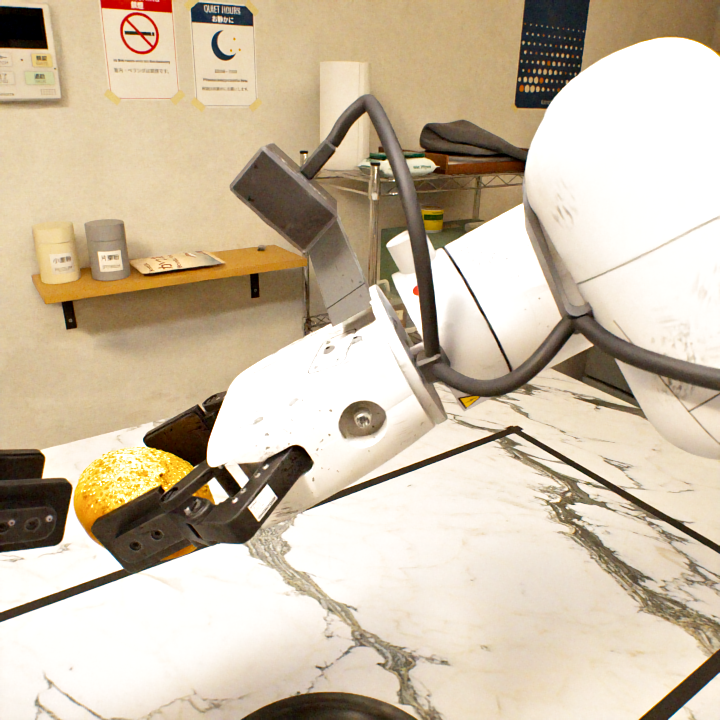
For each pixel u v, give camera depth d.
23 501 0.264
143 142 1.298
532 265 0.259
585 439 0.915
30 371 1.328
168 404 1.539
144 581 0.632
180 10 1.248
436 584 0.637
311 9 1.397
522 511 0.753
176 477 0.323
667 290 0.186
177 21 1.253
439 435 0.919
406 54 1.572
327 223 0.259
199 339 1.526
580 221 0.198
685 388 0.193
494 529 0.720
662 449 0.891
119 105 1.248
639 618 0.597
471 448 0.886
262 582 0.635
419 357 0.261
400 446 0.273
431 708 0.505
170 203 1.373
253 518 0.245
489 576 0.649
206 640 0.565
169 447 0.362
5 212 1.200
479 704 0.509
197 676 0.529
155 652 0.551
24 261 1.249
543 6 1.762
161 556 0.289
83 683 0.519
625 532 0.718
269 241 1.541
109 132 1.255
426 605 0.610
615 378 2.226
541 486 0.802
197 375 1.557
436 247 1.456
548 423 0.958
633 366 0.197
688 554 0.683
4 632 0.565
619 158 0.183
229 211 1.456
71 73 1.181
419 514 0.744
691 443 0.204
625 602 0.616
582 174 0.191
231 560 0.664
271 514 0.277
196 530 0.258
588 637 0.575
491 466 0.844
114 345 1.412
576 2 1.826
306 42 1.418
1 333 1.270
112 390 1.446
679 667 0.543
